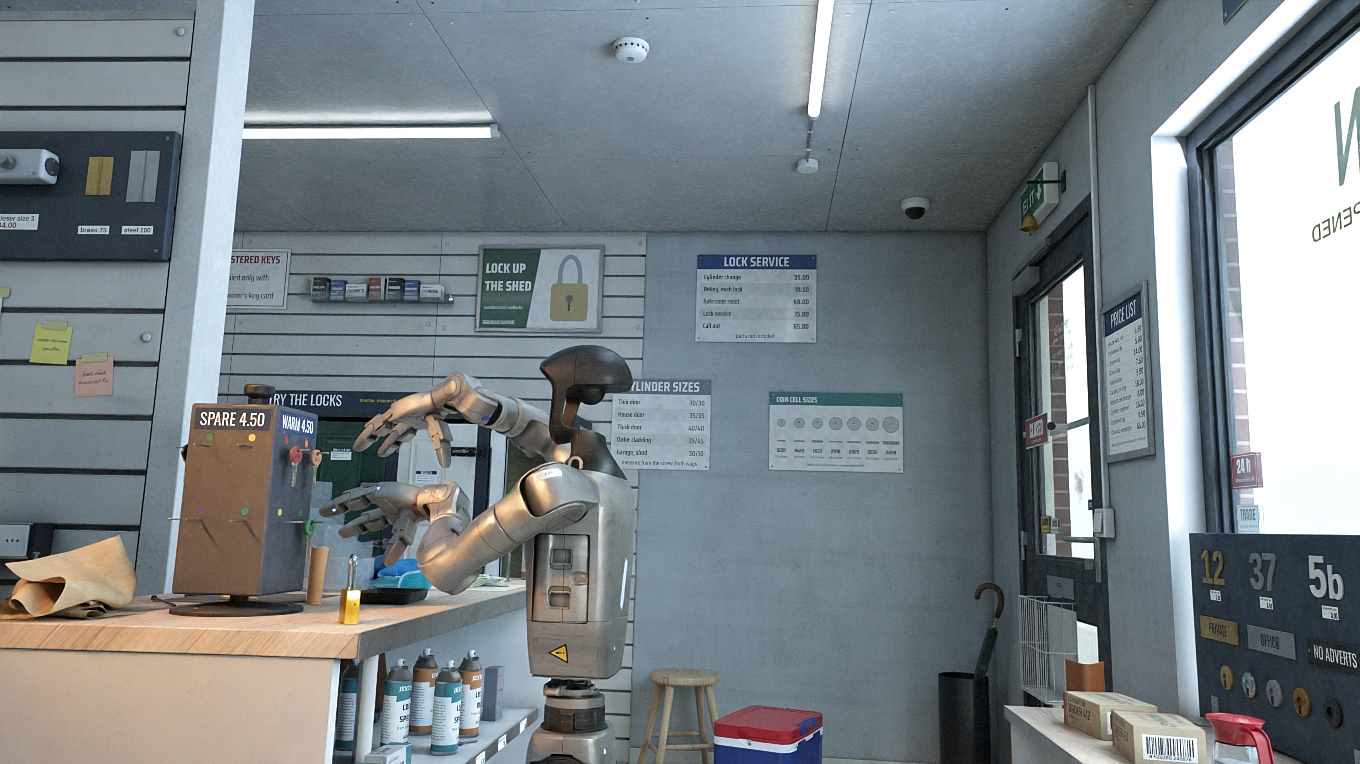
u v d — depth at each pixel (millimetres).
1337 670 1762
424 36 2826
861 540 4322
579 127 3433
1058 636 3325
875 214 4281
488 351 4612
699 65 2950
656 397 4499
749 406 4459
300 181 4076
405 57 2957
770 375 4472
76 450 1796
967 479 4320
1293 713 1904
